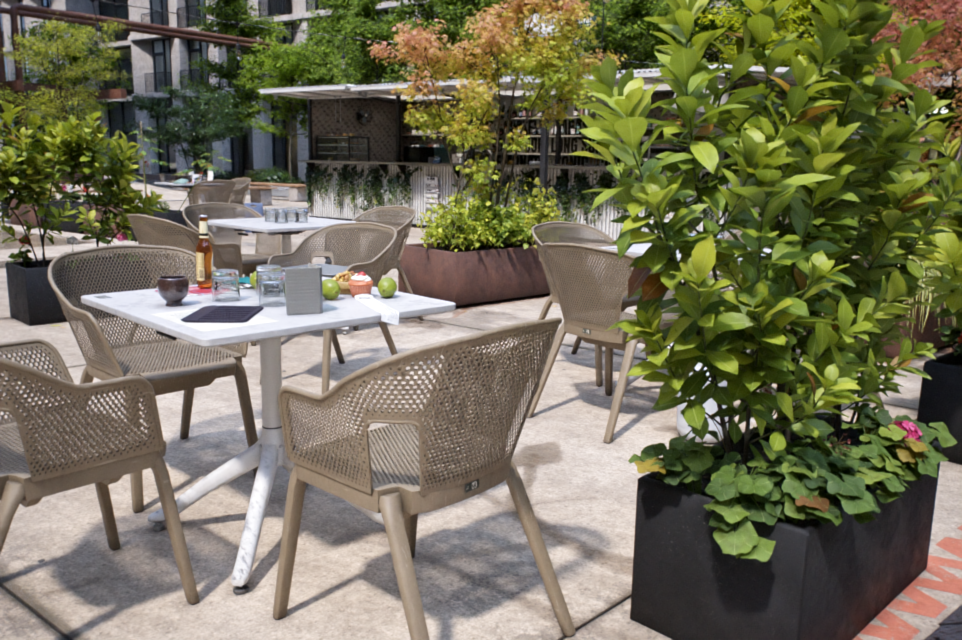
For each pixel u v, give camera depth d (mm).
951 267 2991
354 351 5081
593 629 2109
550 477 3114
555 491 2983
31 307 5631
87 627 2081
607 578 2368
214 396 4081
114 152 6174
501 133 15840
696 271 1644
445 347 1657
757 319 1772
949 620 2159
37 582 2294
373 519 2594
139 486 2744
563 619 2070
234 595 2241
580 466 3232
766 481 1826
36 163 5606
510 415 2131
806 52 2001
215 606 2185
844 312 1975
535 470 3182
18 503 1845
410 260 6904
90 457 1945
